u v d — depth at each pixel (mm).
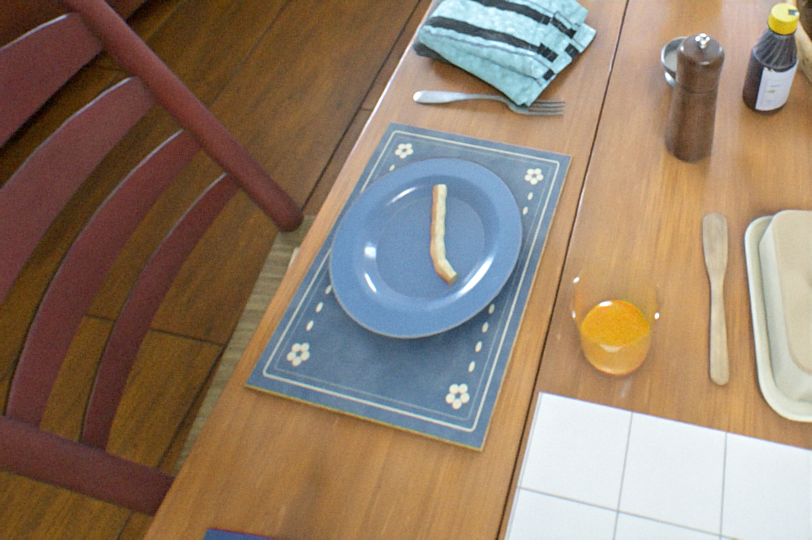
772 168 751
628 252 684
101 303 1409
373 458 561
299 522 531
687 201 724
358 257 662
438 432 569
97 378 721
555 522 527
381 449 565
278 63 1879
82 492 676
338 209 726
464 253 675
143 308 795
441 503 538
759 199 724
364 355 614
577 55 876
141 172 788
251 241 1503
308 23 1990
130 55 750
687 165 755
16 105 656
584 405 585
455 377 599
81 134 717
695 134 720
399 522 529
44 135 1719
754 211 714
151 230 1525
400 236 689
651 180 743
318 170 1631
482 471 552
